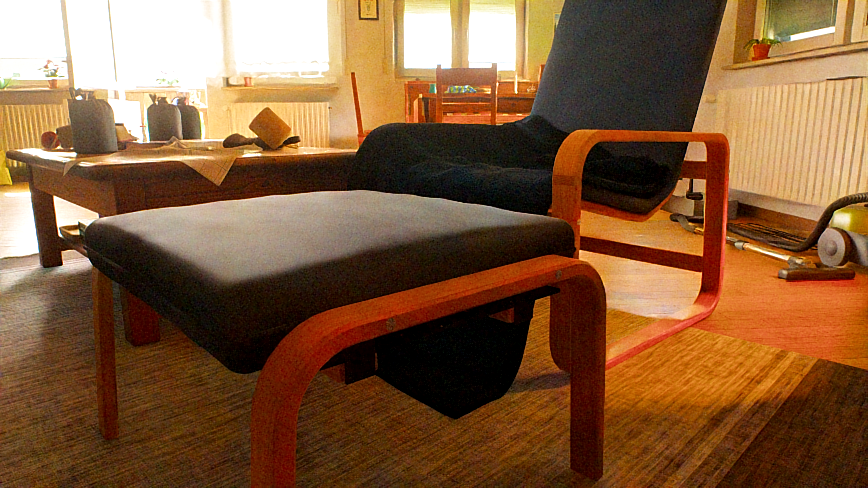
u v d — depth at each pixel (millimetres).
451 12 5511
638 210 1362
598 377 812
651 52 1604
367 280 582
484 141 1721
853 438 961
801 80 2878
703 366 1257
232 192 1489
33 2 5234
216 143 1965
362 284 578
